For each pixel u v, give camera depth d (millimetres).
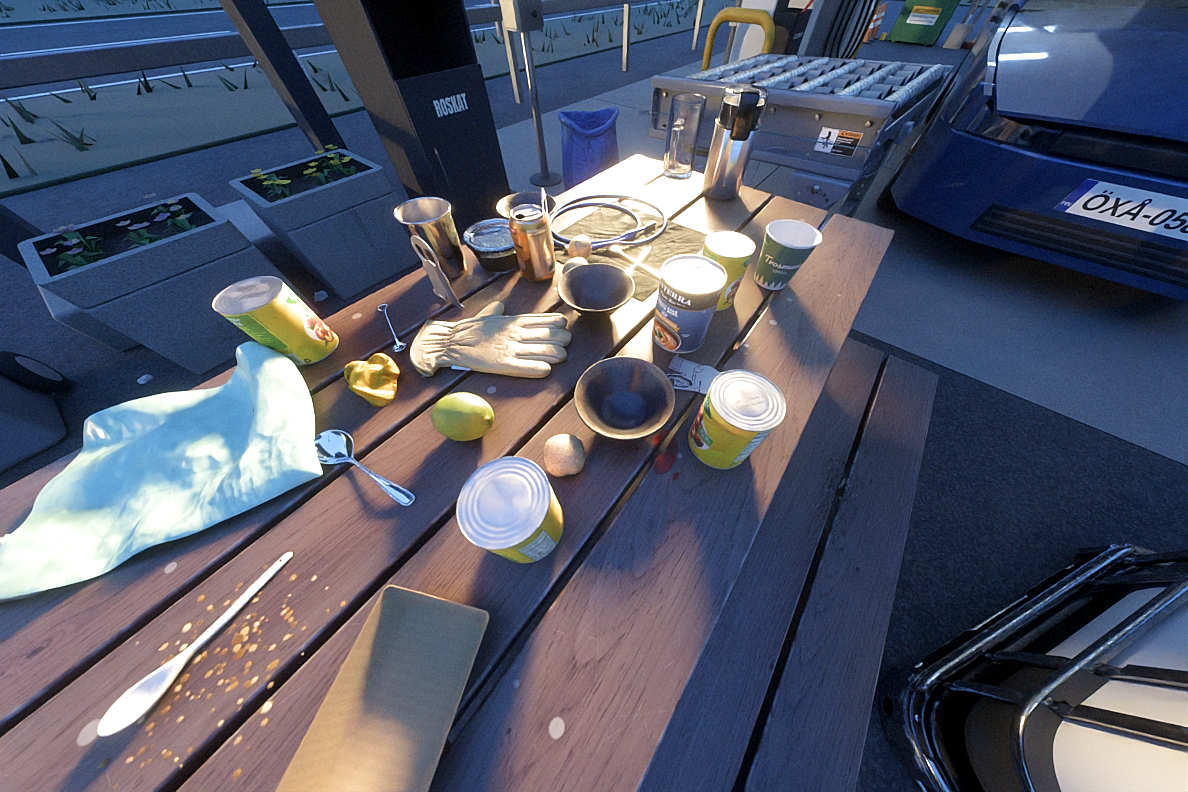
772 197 2347
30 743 244
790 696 477
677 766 436
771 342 500
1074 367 1427
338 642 282
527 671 272
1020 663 688
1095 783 461
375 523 339
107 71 1748
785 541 601
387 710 253
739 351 488
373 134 2993
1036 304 1677
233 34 1991
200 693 262
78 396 1276
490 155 1854
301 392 409
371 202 1504
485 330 470
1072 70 1305
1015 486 1109
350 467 387
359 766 236
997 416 1274
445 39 1599
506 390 441
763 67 1440
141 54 1797
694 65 4823
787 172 2607
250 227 1617
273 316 399
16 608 293
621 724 254
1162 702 491
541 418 418
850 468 691
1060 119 1283
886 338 1518
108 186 2322
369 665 260
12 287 1657
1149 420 1270
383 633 271
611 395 418
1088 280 1804
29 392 1175
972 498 1083
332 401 427
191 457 364
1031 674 651
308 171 1349
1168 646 579
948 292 1726
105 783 233
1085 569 861
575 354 480
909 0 5768
